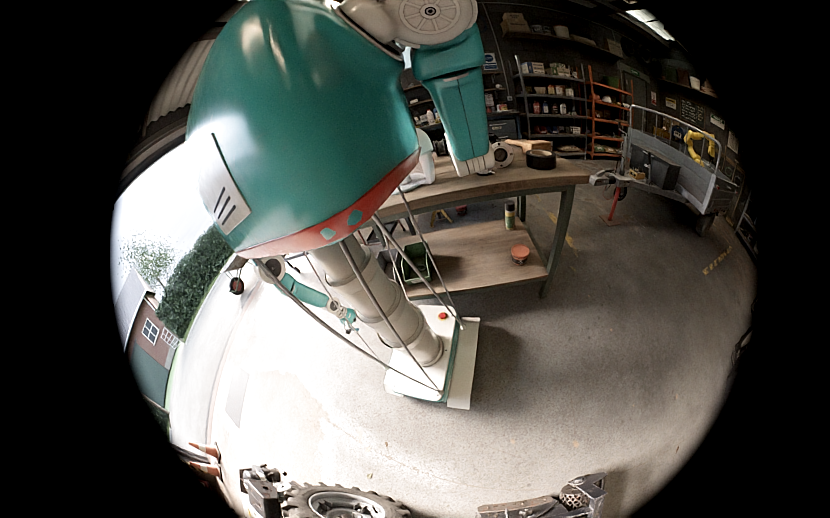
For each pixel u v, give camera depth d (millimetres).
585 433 401
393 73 131
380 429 687
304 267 2046
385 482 435
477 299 1157
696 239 598
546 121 2303
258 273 353
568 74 1373
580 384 598
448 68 133
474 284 959
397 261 1098
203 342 1527
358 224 153
